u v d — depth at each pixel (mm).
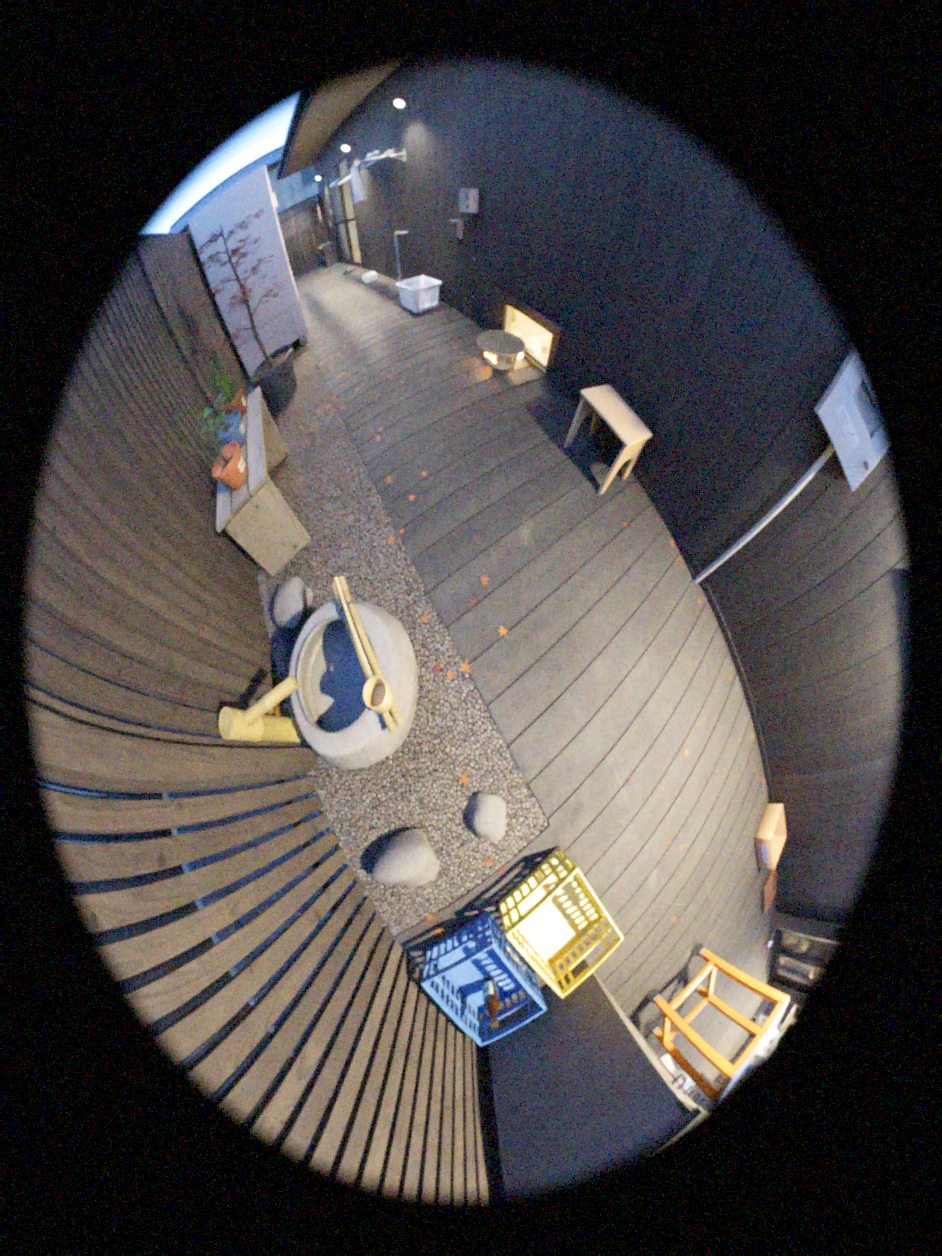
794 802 554
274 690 539
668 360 728
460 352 1545
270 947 281
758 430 473
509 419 1353
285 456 1302
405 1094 181
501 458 1271
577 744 956
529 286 1103
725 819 823
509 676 1017
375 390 1429
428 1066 310
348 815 877
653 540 1196
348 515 1179
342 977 396
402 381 1443
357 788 905
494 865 847
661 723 968
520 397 1414
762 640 792
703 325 462
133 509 267
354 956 488
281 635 1039
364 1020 336
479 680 1012
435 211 1052
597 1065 232
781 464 422
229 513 689
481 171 575
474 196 758
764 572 693
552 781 924
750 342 302
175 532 470
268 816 531
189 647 458
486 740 961
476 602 1084
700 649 1050
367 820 877
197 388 637
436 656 1032
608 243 553
